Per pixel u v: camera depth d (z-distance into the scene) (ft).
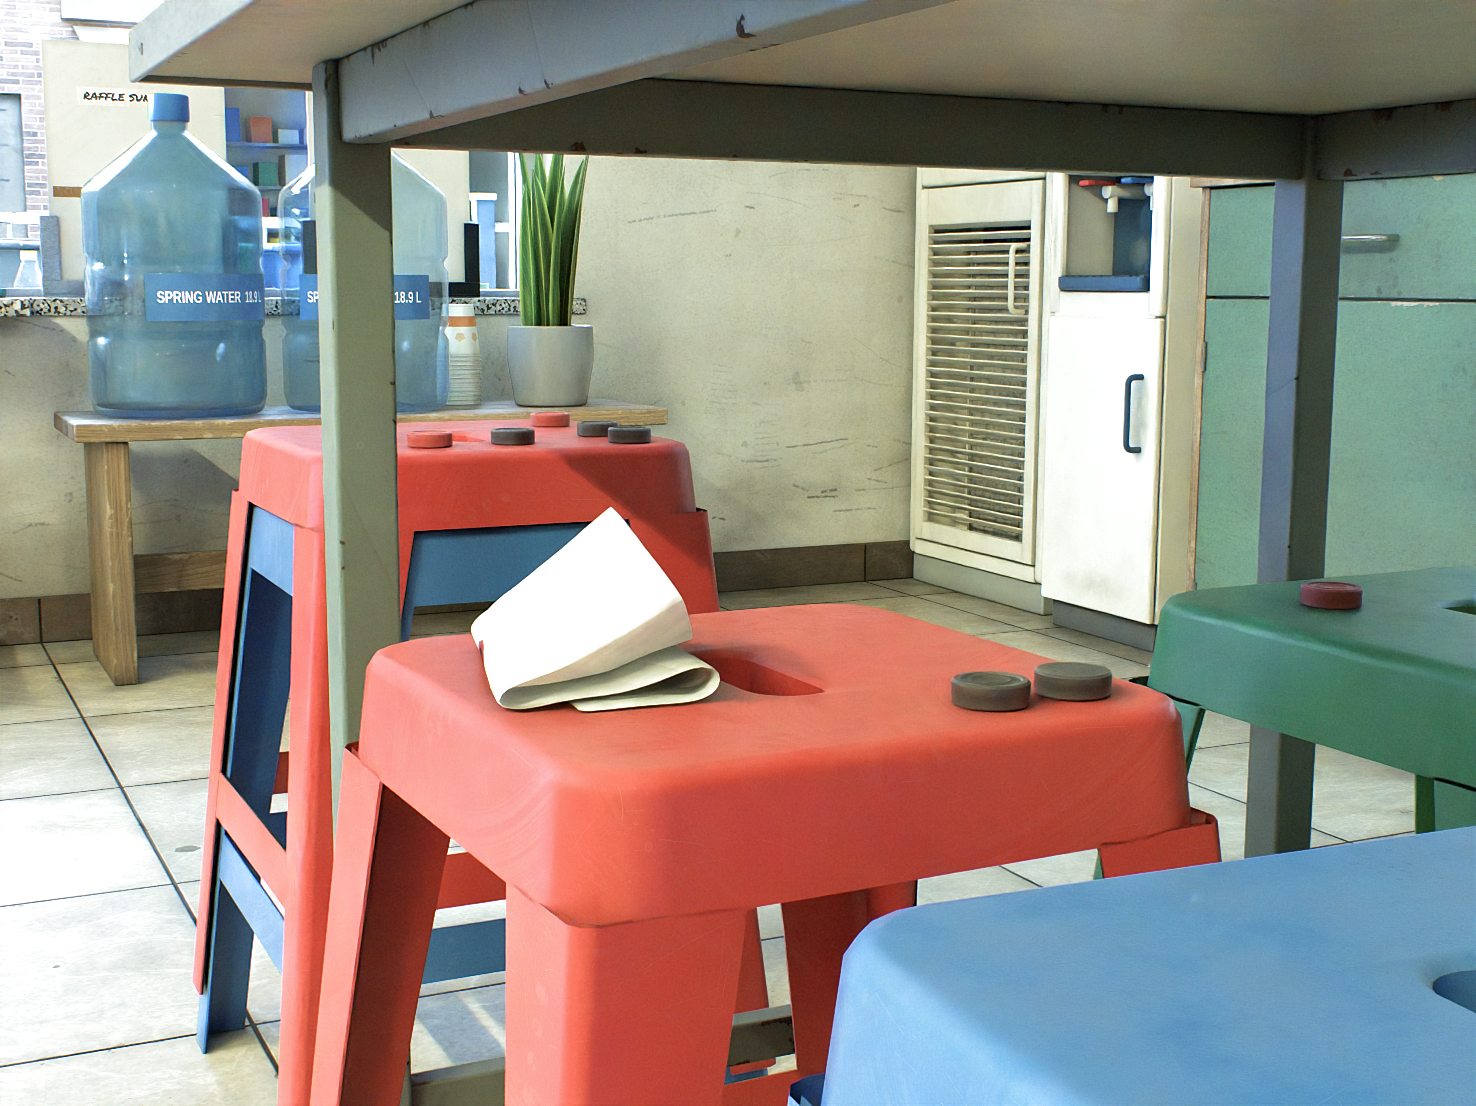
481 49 2.286
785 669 2.601
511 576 4.067
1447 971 1.478
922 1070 1.373
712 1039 2.055
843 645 2.751
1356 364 8.188
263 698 4.809
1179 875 1.681
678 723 2.261
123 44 10.248
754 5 1.611
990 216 11.413
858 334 12.280
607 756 2.100
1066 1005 1.384
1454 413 7.705
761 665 2.650
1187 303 9.878
